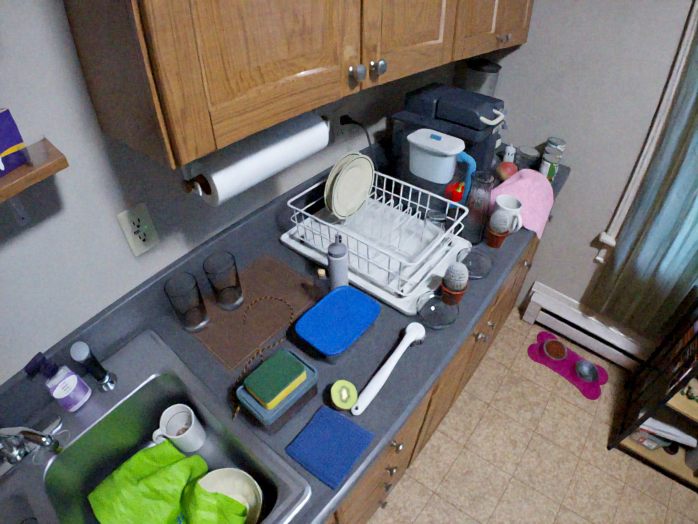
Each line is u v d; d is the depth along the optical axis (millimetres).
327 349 732
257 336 826
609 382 1710
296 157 716
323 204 1212
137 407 725
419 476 1428
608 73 1170
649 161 1217
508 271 990
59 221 591
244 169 626
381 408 704
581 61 1213
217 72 423
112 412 673
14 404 601
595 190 1459
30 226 546
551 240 1737
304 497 573
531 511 1290
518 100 1473
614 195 1411
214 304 894
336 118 1104
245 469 761
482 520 1281
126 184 679
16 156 419
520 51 1345
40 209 551
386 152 1388
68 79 497
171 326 841
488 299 913
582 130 1362
